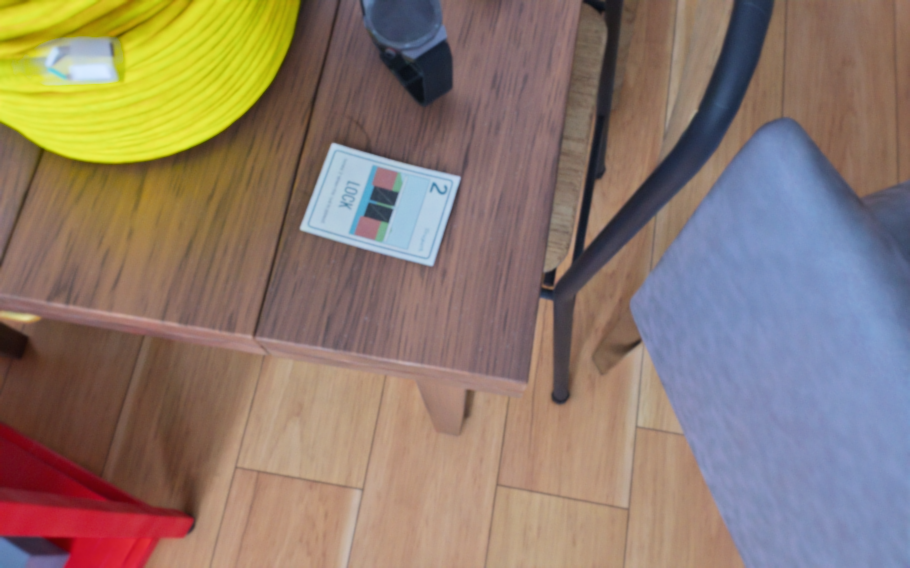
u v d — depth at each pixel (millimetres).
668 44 1393
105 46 363
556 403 1192
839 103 1349
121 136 461
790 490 647
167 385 1212
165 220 494
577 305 1241
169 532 1053
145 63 404
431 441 1177
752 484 723
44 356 1230
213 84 458
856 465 536
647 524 1134
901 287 491
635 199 548
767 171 532
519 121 513
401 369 479
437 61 469
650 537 1128
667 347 828
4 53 379
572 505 1144
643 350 1216
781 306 566
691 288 715
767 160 530
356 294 476
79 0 366
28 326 1246
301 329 470
